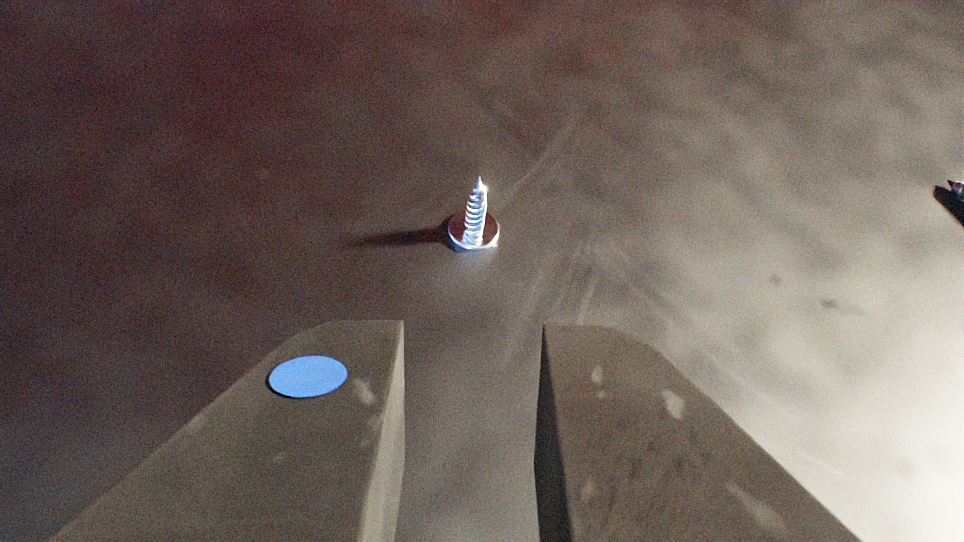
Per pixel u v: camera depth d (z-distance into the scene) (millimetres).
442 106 226
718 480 88
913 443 181
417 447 171
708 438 95
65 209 197
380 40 239
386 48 238
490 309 191
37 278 186
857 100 242
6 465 162
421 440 172
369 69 232
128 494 84
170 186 203
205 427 94
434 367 181
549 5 255
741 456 92
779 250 208
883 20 264
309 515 81
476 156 217
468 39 243
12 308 181
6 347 176
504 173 215
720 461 91
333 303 188
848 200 219
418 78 232
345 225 201
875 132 235
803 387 186
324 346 111
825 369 189
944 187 225
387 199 207
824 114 237
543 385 115
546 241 203
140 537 78
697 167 222
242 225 199
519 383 181
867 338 195
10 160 204
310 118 220
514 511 165
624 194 214
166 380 175
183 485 85
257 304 187
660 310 195
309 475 87
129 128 213
